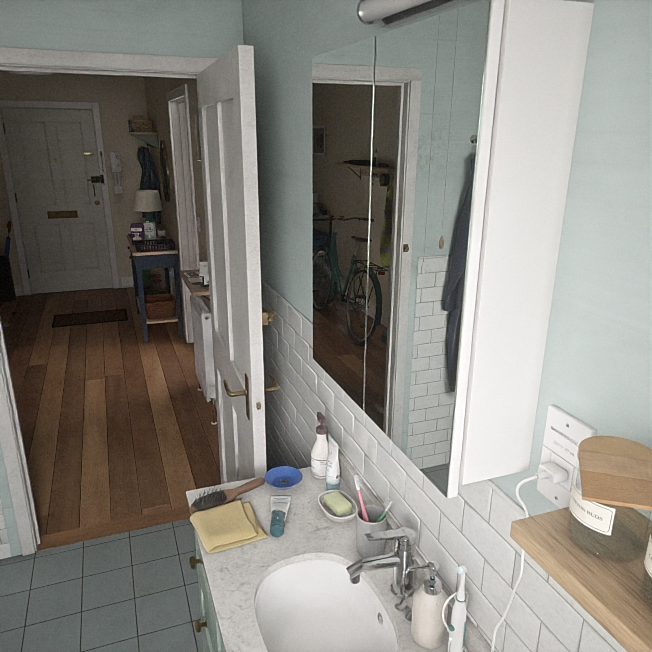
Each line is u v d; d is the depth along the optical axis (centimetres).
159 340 530.9
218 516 150.0
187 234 494.4
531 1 68.7
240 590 128.8
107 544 269.4
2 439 243.2
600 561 64.9
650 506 55.3
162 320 525.3
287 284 209.5
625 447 66.2
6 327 563.4
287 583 140.4
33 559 259.9
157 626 225.1
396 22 112.9
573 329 80.7
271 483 166.2
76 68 213.2
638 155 68.1
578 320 79.6
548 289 83.1
